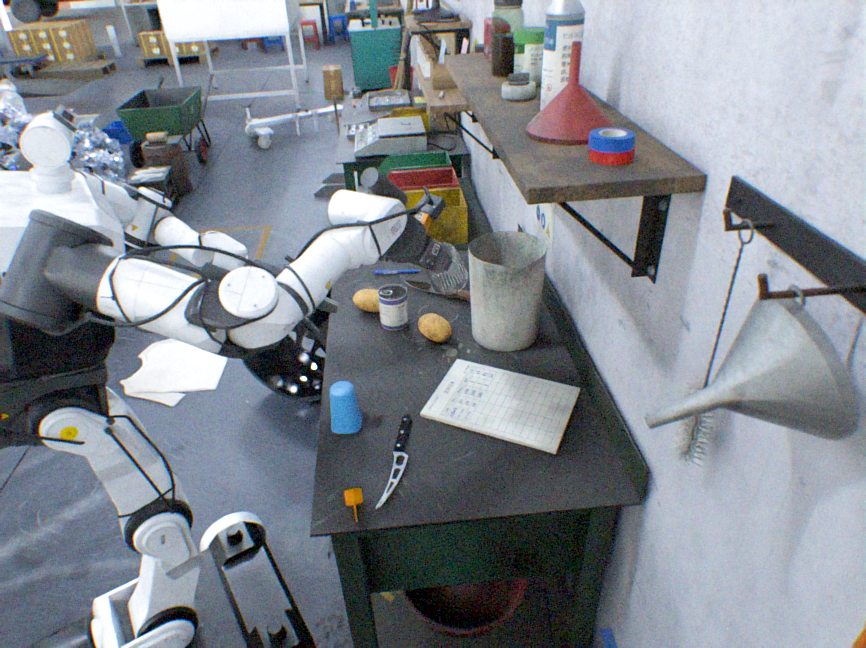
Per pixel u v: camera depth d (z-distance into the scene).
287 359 2.792
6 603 1.895
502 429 1.257
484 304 1.443
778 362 0.545
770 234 0.668
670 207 0.912
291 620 1.584
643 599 1.158
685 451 0.846
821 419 0.539
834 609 0.624
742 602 0.802
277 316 0.842
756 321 0.578
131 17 11.601
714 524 0.860
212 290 0.818
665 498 1.019
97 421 1.138
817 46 0.581
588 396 1.345
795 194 0.631
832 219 0.581
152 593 1.429
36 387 1.063
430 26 2.558
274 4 6.405
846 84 0.549
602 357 1.277
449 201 2.405
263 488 2.240
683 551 0.967
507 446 1.228
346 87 7.932
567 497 1.113
